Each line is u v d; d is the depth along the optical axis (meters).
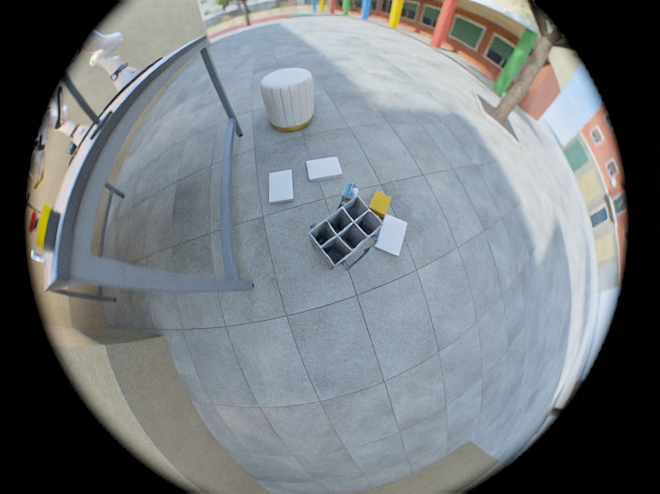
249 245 0.949
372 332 0.800
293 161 1.153
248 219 1.003
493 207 1.092
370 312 0.839
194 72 2.220
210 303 0.817
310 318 0.825
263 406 0.598
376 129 1.298
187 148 1.237
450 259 0.938
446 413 0.511
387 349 0.761
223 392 0.603
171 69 0.271
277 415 0.577
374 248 0.961
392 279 0.901
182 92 1.806
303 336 0.789
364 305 0.853
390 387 0.666
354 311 0.841
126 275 0.165
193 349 0.692
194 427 0.330
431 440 0.395
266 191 1.070
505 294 0.825
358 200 0.786
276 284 0.881
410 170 1.159
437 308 0.834
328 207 1.039
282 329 0.797
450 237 0.990
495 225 1.032
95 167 0.097
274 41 2.620
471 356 0.685
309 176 1.059
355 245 0.920
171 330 0.712
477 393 0.530
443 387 0.621
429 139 1.304
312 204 1.044
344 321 0.822
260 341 0.765
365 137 1.255
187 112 1.491
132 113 0.172
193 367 0.640
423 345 0.757
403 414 0.569
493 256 0.940
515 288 0.832
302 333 0.794
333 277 0.903
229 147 0.926
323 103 1.413
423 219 1.029
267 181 1.095
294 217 1.013
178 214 1.003
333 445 0.474
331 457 0.409
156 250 0.898
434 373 0.676
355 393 0.660
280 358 0.736
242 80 1.691
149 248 0.898
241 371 0.683
